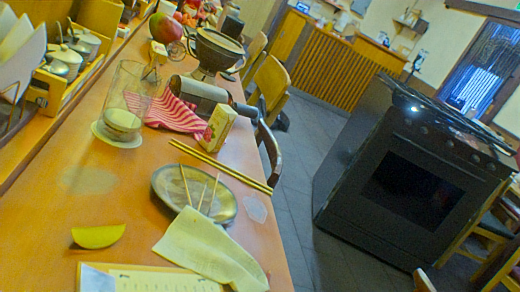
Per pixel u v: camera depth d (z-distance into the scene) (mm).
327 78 5213
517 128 4090
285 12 6502
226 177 775
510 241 2592
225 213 638
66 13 800
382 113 2082
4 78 434
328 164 2673
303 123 4196
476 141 2067
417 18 6467
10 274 390
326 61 5106
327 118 4927
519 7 4582
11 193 480
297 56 5113
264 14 6562
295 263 1927
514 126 4130
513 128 4133
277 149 1189
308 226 2308
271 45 6559
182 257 522
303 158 3264
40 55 511
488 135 2244
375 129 2099
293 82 5158
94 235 464
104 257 463
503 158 2056
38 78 586
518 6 4601
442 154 2079
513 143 4069
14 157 496
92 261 450
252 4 6463
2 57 413
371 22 6801
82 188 549
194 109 940
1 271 388
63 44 687
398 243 2282
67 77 690
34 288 389
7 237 425
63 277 415
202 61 1146
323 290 1846
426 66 5855
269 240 656
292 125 3937
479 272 2696
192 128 858
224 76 1394
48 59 617
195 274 504
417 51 6202
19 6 556
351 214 2259
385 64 5241
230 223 645
